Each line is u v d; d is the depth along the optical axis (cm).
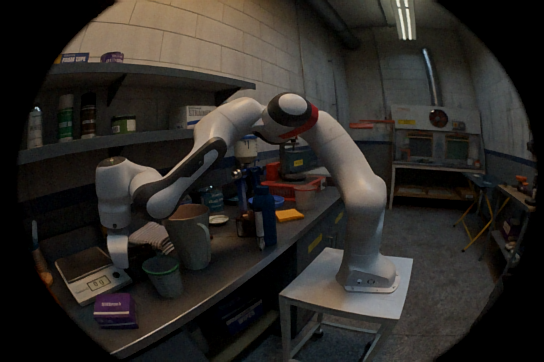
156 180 43.4
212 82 97.3
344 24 256.6
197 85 99.5
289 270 94.5
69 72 38.3
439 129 295.5
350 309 54.0
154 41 80.7
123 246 43.1
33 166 45.3
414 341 85.9
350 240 64.0
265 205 72.6
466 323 81.4
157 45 83.0
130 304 35.8
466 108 275.4
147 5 66.8
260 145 167.2
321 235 113.9
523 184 102.8
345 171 58.2
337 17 231.7
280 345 104.1
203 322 93.5
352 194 54.1
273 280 100.7
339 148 58.7
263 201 72.4
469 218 256.3
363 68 350.7
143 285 49.3
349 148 58.8
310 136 61.2
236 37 129.1
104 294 36.3
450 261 166.9
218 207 111.6
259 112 58.0
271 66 169.0
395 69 322.7
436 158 313.1
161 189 42.0
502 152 182.6
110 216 42.7
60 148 42.6
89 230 66.6
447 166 273.8
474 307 93.4
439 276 149.1
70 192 61.1
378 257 64.0
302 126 56.1
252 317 94.8
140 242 64.6
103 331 27.2
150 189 40.8
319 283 69.4
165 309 40.9
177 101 102.4
